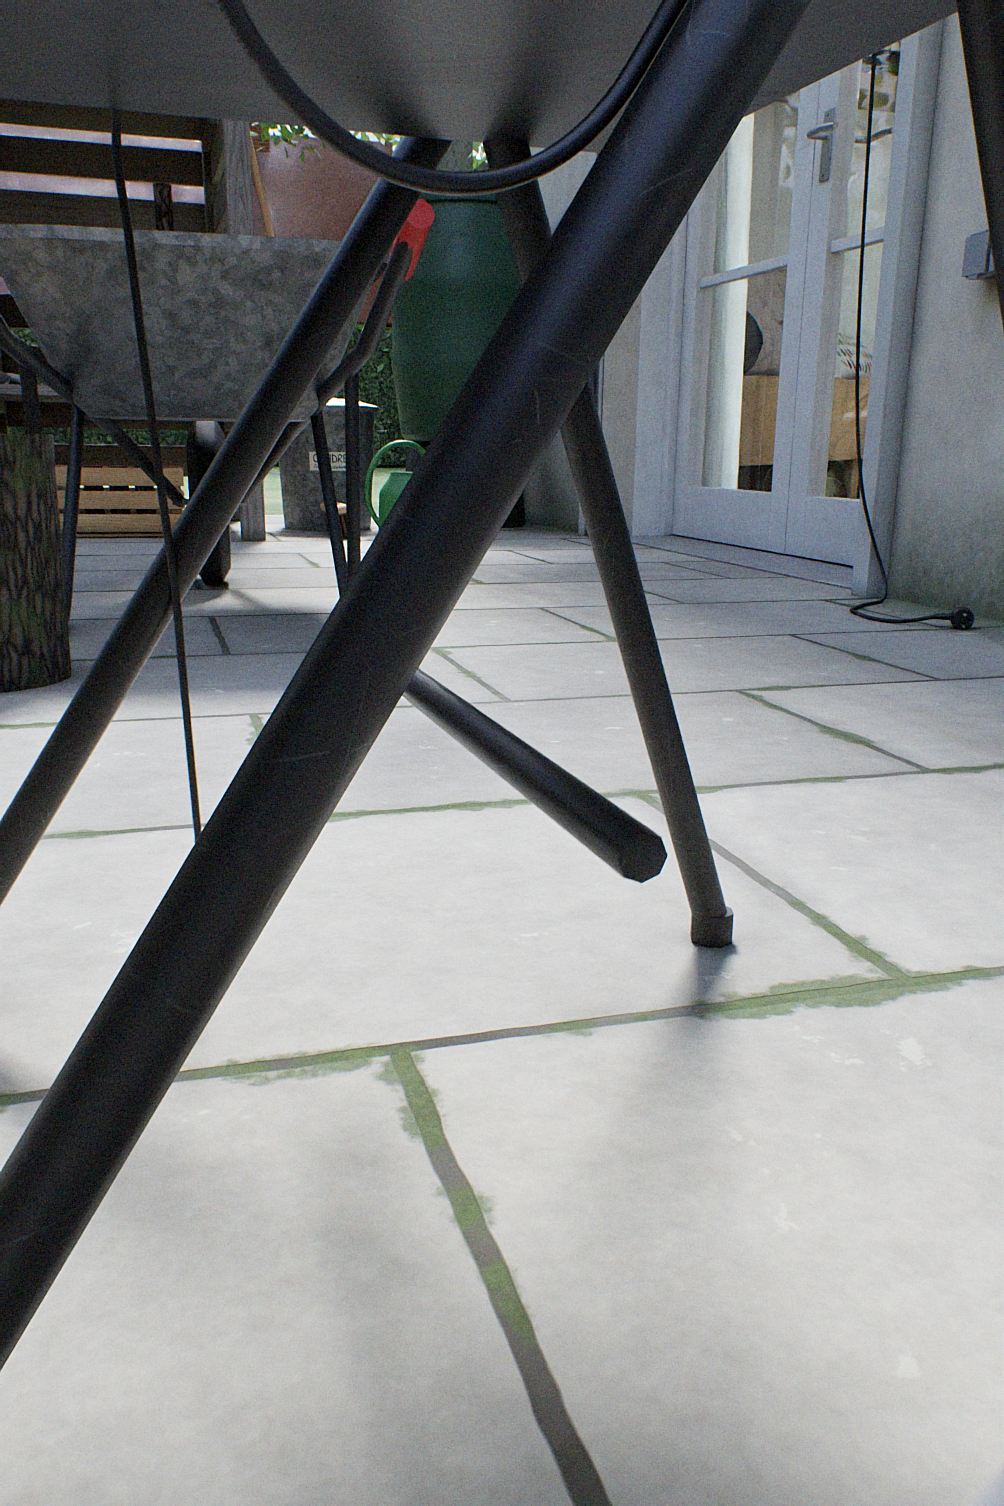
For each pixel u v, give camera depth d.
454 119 0.548
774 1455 0.370
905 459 2.396
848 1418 0.385
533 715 1.365
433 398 4.190
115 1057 0.245
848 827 0.978
